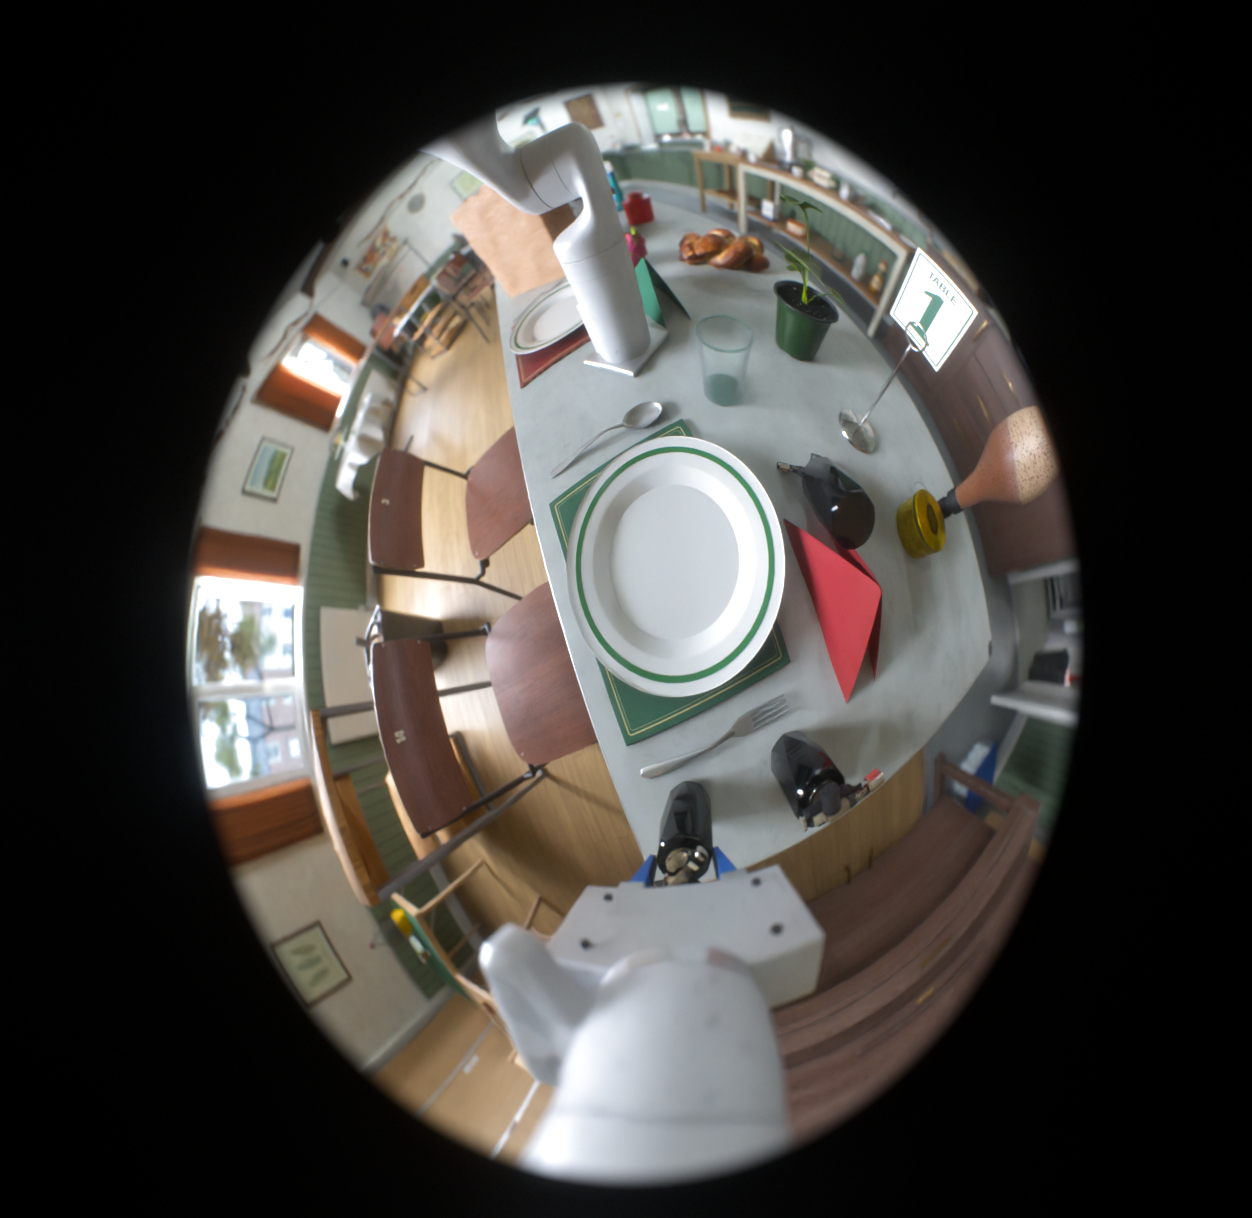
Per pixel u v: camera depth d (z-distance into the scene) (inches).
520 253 10.74
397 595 63.83
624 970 2.32
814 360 9.32
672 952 2.42
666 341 11.83
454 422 58.62
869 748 8.94
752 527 10.03
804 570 9.97
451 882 58.96
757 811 10.50
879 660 8.94
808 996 13.82
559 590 13.21
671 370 11.76
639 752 12.05
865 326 25.73
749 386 10.62
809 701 10.03
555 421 13.64
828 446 9.54
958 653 6.81
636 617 11.71
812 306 6.34
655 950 2.54
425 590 58.01
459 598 53.28
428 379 70.79
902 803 27.27
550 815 46.28
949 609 7.15
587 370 13.19
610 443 12.63
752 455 10.73
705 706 11.12
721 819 10.95
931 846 16.93
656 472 11.22
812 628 10.05
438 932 43.90
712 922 3.50
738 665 10.00
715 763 11.13
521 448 14.27
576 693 25.48
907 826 26.03
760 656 10.53
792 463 10.18
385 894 11.01
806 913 2.72
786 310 7.07
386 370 69.68
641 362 11.86
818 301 6.14
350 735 44.88
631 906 4.49
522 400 14.54
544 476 13.67
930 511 6.18
